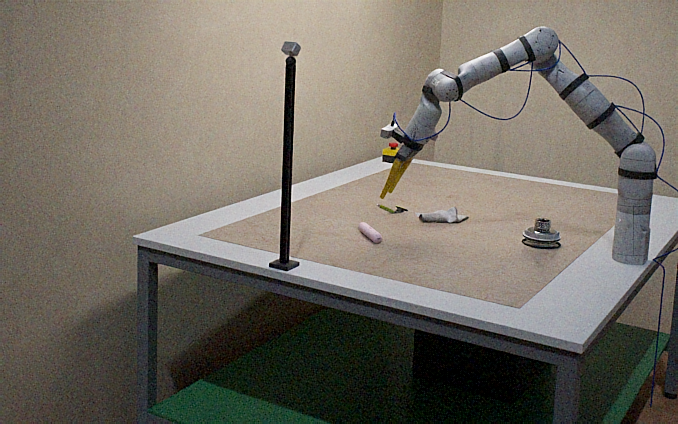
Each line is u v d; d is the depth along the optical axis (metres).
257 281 2.389
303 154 3.499
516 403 2.787
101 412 2.736
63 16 2.434
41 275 2.477
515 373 2.762
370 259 2.459
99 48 2.556
